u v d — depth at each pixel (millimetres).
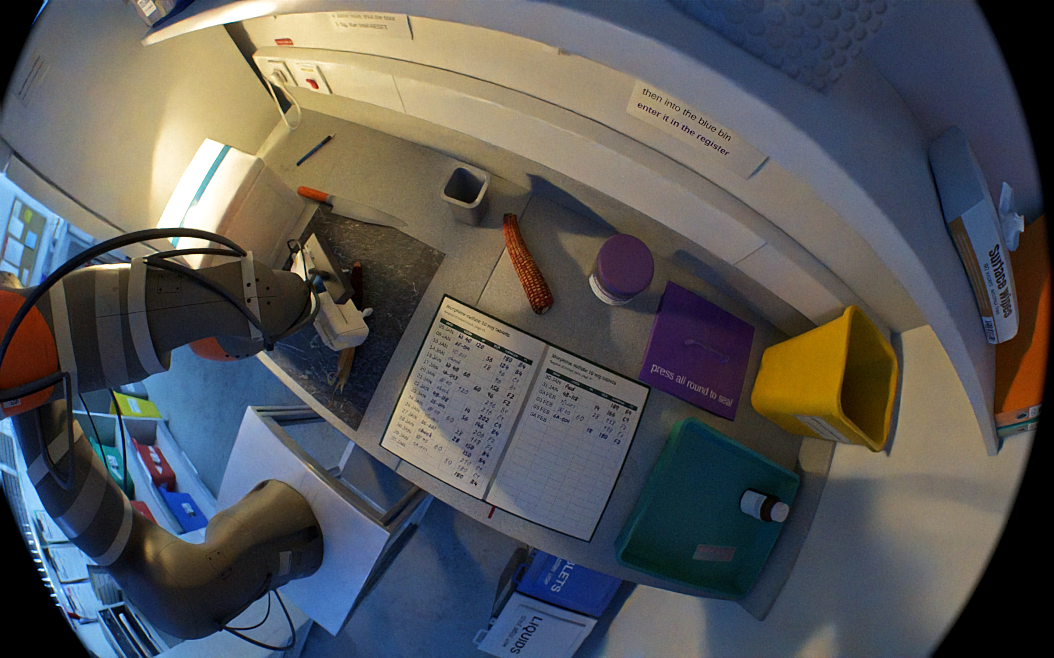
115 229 369
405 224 646
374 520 540
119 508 130
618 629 728
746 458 504
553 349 568
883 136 92
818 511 374
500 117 469
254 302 307
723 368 546
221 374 1443
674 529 480
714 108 104
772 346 542
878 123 96
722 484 498
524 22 113
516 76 431
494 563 1225
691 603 552
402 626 1103
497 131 504
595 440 525
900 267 85
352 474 1110
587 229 642
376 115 657
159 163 447
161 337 208
